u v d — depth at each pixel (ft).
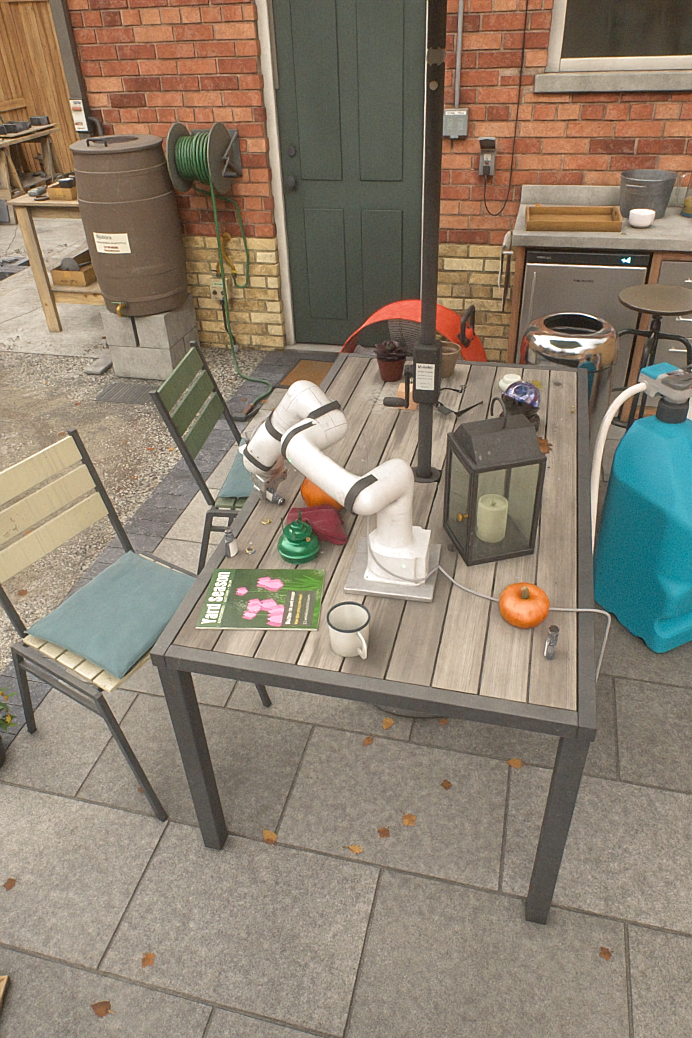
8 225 25.311
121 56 12.927
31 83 28.186
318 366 14.669
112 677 6.148
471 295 13.821
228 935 5.857
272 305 14.916
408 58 12.131
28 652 6.487
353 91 12.608
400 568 5.399
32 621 8.946
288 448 5.144
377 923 5.890
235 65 12.563
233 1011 5.428
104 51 12.950
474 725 7.435
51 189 15.057
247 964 5.676
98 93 13.407
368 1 11.803
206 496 8.186
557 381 8.275
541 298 11.486
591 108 11.653
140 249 12.959
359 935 5.820
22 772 7.179
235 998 5.486
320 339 15.403
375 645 5.037
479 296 13.780
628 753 7.098
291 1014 5.386
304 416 5.405
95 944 5.839
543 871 5.412
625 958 5.613
